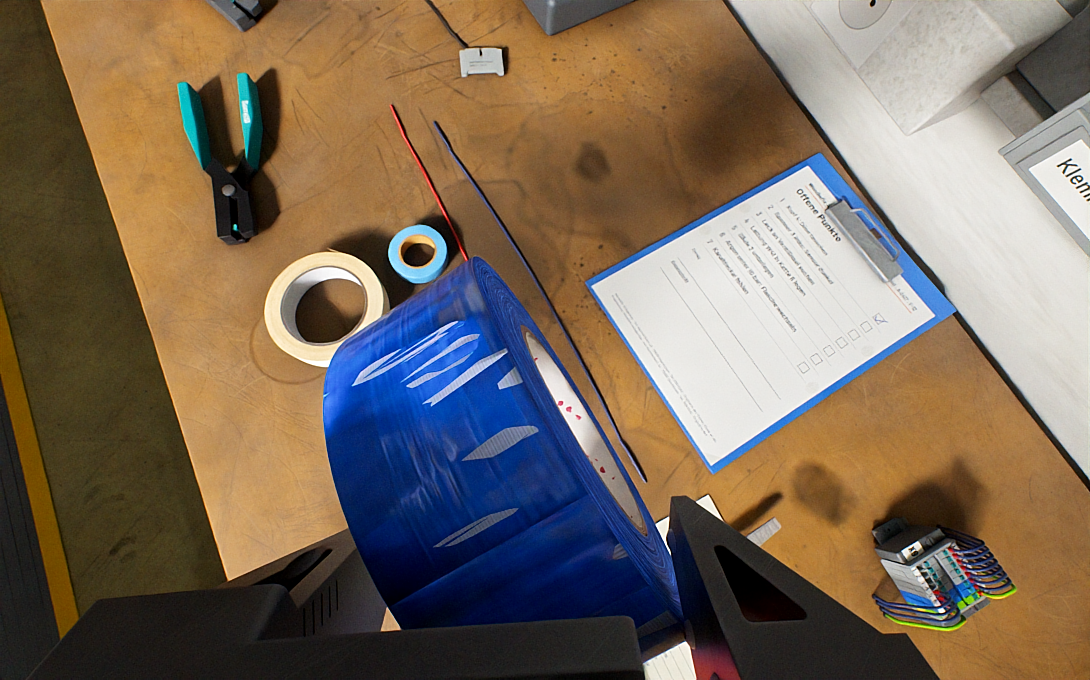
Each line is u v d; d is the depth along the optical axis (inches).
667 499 16.70
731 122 21.07
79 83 19.77
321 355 16.29
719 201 19.97
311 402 16.91
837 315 18.70
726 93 21.47
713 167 20.40
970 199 18.15
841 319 18.66
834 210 19.61
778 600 3.69
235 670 2.50
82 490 48.11
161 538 47.33
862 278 19.18
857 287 19.07
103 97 19.66
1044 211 16.35
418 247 18.69
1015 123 15.04
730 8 24.34
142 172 18.89
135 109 19.60
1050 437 19.32
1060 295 16.97
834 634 3.31
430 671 2.40
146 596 2.95
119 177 18.78
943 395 18.26
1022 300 18.06
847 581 16.32
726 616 3.48
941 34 14.36
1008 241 17.64
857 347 18.39
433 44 21.31
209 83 20.13
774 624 3.40
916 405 18.10
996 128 16.56
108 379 51.04
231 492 15.99
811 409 17.83
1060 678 15.93
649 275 18.71
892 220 21.23
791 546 16.52
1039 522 17.21
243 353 17.23
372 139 19.86
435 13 21.77
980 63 13.83
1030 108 14.60
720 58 21.97
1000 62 13.57
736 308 18.54
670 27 22.29
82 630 2.79
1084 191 9.47
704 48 22.07
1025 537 17.05
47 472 48.38
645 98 21.16
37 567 46.09
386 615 15.29
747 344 18.18
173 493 48.44
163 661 2.58
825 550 16.54
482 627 2.57
